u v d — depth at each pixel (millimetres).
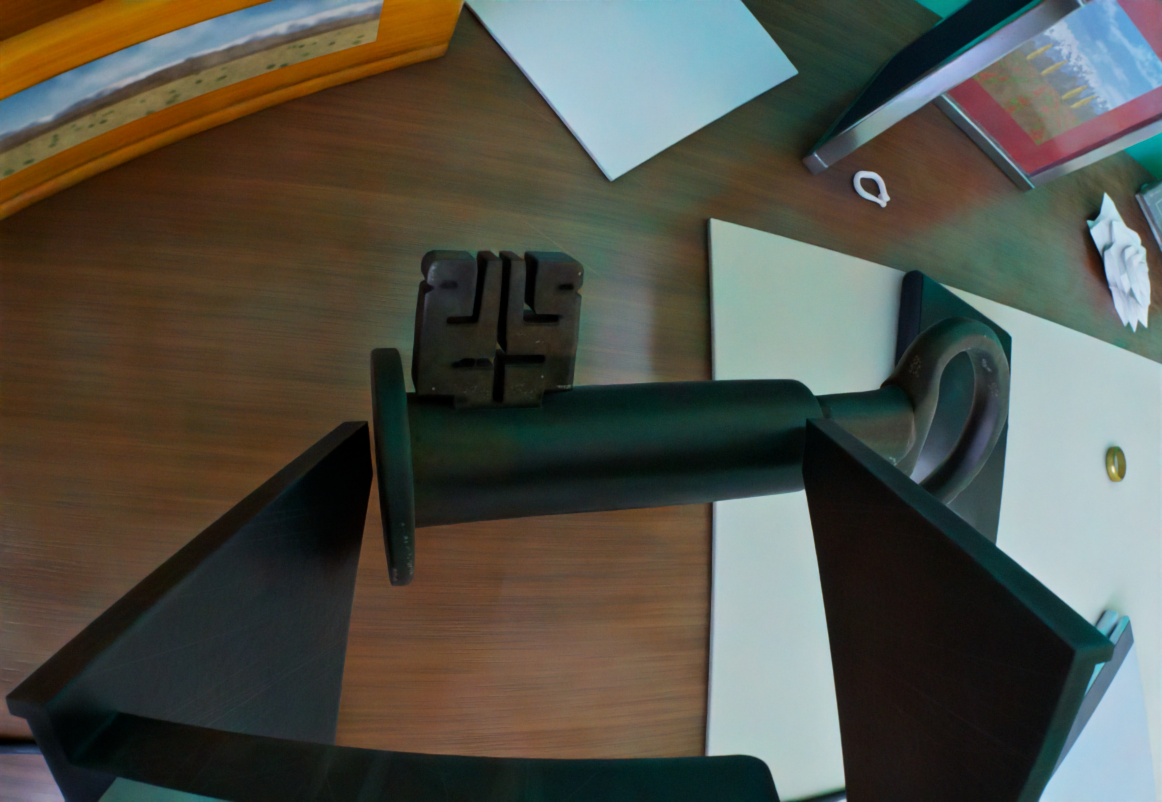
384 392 87
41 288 152
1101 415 326
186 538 159
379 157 193
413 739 173
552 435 99
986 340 125
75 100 126
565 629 194
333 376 180
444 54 203
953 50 188
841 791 218
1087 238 357
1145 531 337
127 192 164
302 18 148
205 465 164
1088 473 311
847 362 246
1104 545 312
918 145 293
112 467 154
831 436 99
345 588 100
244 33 141
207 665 59
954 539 62
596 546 201
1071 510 299
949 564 62
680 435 105
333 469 96
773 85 256
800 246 245
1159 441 361
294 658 79
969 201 303
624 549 204
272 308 176
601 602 199
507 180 208
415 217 195
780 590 220
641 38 234
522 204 208
